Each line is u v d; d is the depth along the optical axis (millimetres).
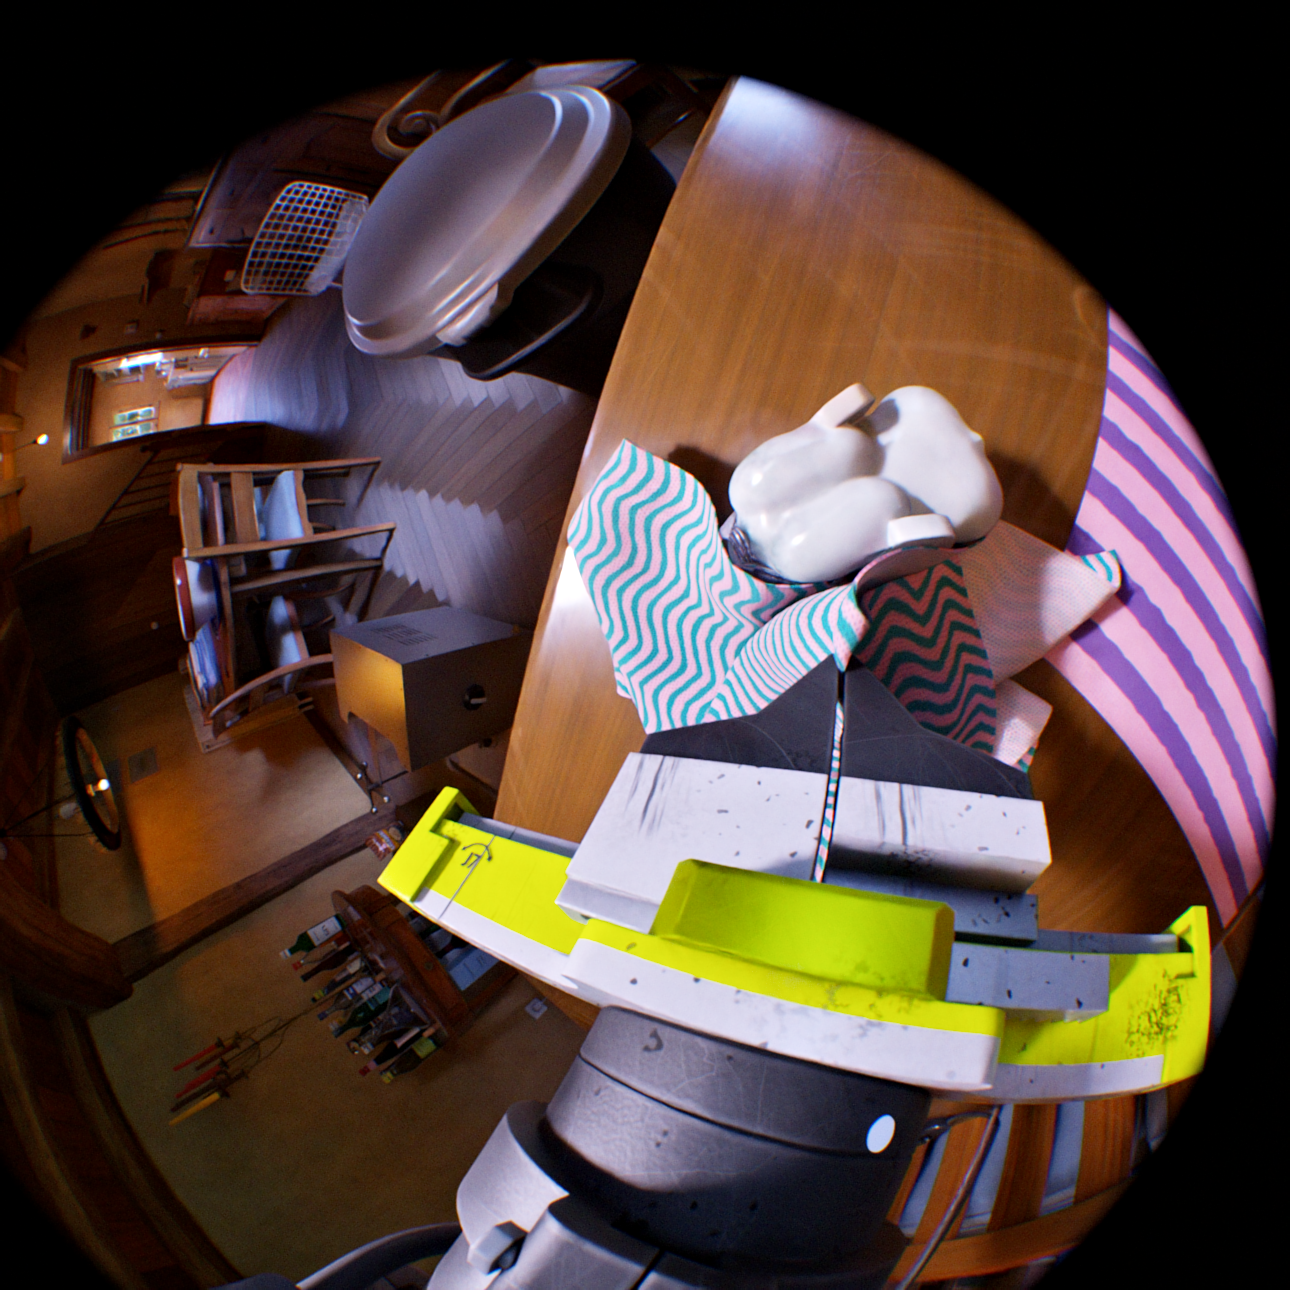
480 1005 1344
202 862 1802
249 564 1804
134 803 1827
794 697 86
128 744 2109
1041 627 97
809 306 103
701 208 89
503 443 1092
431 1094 1399
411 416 1269
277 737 2716
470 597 1435
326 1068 1324
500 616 1378
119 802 1770
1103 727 91
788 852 55
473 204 164
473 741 1243
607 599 223
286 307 1556
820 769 65
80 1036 683
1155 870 67
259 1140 935
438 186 153
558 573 266
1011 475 88
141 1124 662
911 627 108
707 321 137
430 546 1470
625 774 79
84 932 915
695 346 149
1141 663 65
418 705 1021
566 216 172
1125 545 54
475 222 179
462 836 100
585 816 334
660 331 153
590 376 524
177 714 2515
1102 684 87
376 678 1037
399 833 1873
